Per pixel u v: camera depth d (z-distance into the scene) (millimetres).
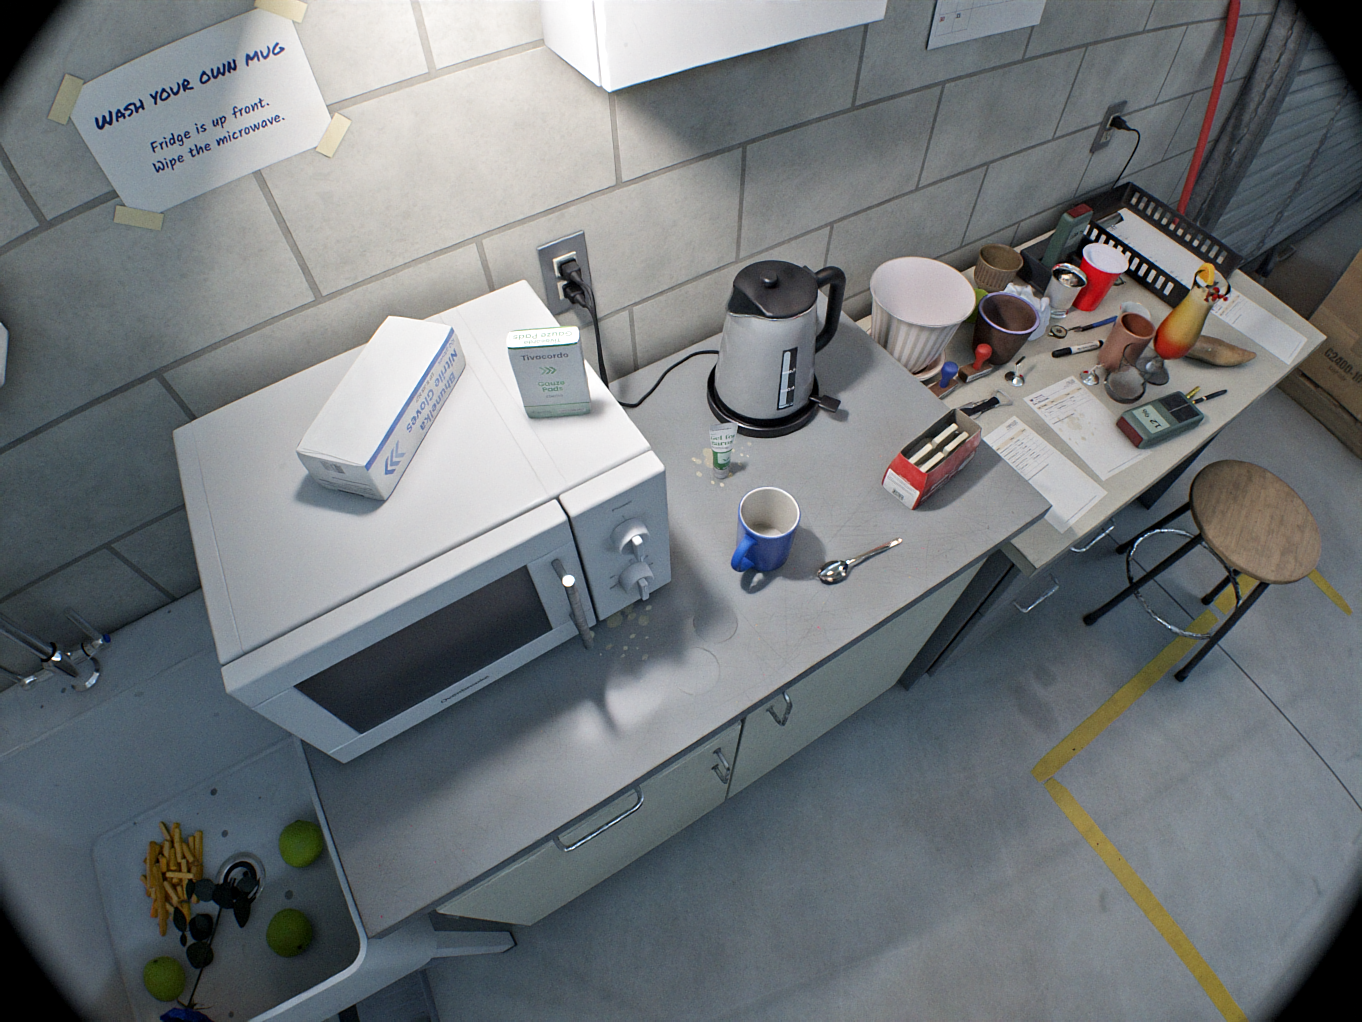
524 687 848
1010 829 1547
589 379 769
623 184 897
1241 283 1489
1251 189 2050
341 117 650
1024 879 1484
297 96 613
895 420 1078
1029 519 972
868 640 1073
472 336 812
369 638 632
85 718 865
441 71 672
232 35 544
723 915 1467
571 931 1452
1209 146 1790
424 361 706
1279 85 1549
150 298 666
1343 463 2123
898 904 1468
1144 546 1963
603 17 578
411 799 774
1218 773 1588
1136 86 1369
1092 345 1347
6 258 550
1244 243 2412
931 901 1468
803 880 1504
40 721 855
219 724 1031
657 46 625
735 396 1028
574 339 656
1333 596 1845
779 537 853
